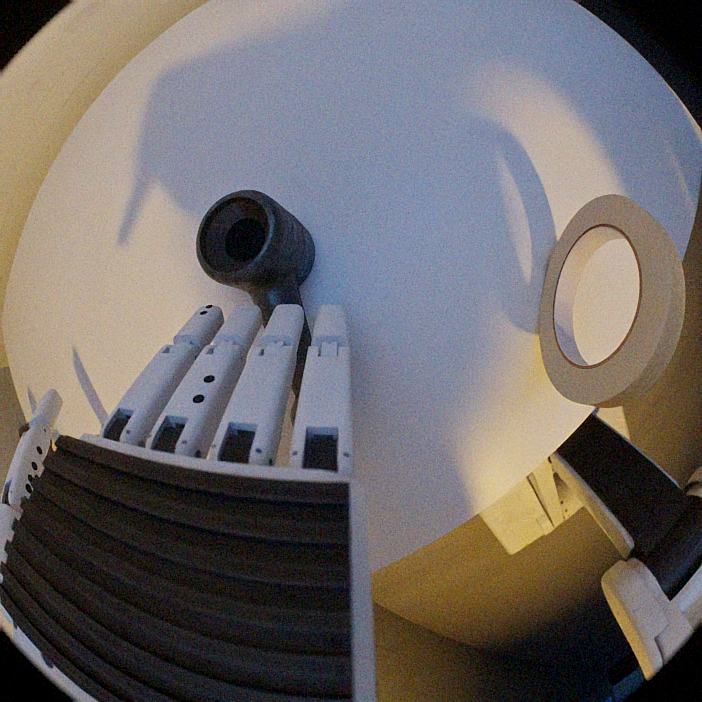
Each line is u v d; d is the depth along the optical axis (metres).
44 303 0.240
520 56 0.130
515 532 0.586
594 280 0.158
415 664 0.787
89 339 0.225
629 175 0.133
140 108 0.187
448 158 0.163
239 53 0.166
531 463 0.181
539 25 0.105
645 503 0.175
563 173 0.150
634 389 0.075
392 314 0.182
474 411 0.183
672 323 0.055
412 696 0.545
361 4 0.139
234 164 0.183
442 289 0.176
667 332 0.057
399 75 0.156
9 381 0.424
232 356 0.092
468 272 0.173
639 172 0.129
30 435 0.056
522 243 0.164
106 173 0.202
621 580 0.120
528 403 0.176
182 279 0.200
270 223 0.123
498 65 0.139
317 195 0.179
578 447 0.345
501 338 0.175
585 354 0.166
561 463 0.358
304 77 0.166
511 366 0.176
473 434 0.184
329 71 0.162
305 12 0.148
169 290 0.202
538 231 0.161
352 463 0.060
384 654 0.787
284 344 0.105
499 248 0.167
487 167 0.160
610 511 0.221
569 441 0.369
